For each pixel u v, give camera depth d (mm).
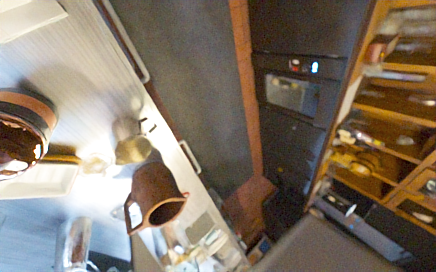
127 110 398
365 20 787
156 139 483
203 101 1481
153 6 955
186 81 1292
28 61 270
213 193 1275
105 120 379
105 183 446
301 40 1102
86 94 336
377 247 2692
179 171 601
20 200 347
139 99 404
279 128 1836
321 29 972
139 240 66
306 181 1967
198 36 1194
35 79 284
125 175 473
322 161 1545
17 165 212
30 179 323
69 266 349
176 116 1378
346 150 1551
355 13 815
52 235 421
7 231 357
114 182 461
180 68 1218
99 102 356
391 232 2024
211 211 888
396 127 1329
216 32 1265
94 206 456
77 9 278
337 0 843
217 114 1662
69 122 339
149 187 397
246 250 4960
